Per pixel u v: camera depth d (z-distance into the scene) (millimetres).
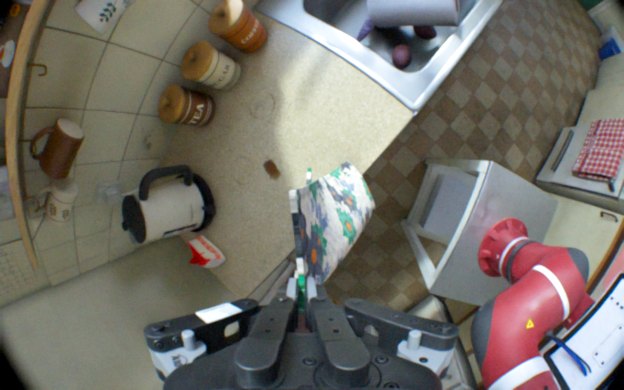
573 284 145
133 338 450
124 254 671
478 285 525
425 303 1248
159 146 546
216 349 68
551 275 189
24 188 158
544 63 824
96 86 249
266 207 511
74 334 265
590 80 630
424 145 1211
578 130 649
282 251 518
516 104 982
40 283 236
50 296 263
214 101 505
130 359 378
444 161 876
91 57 199
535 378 92
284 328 65
